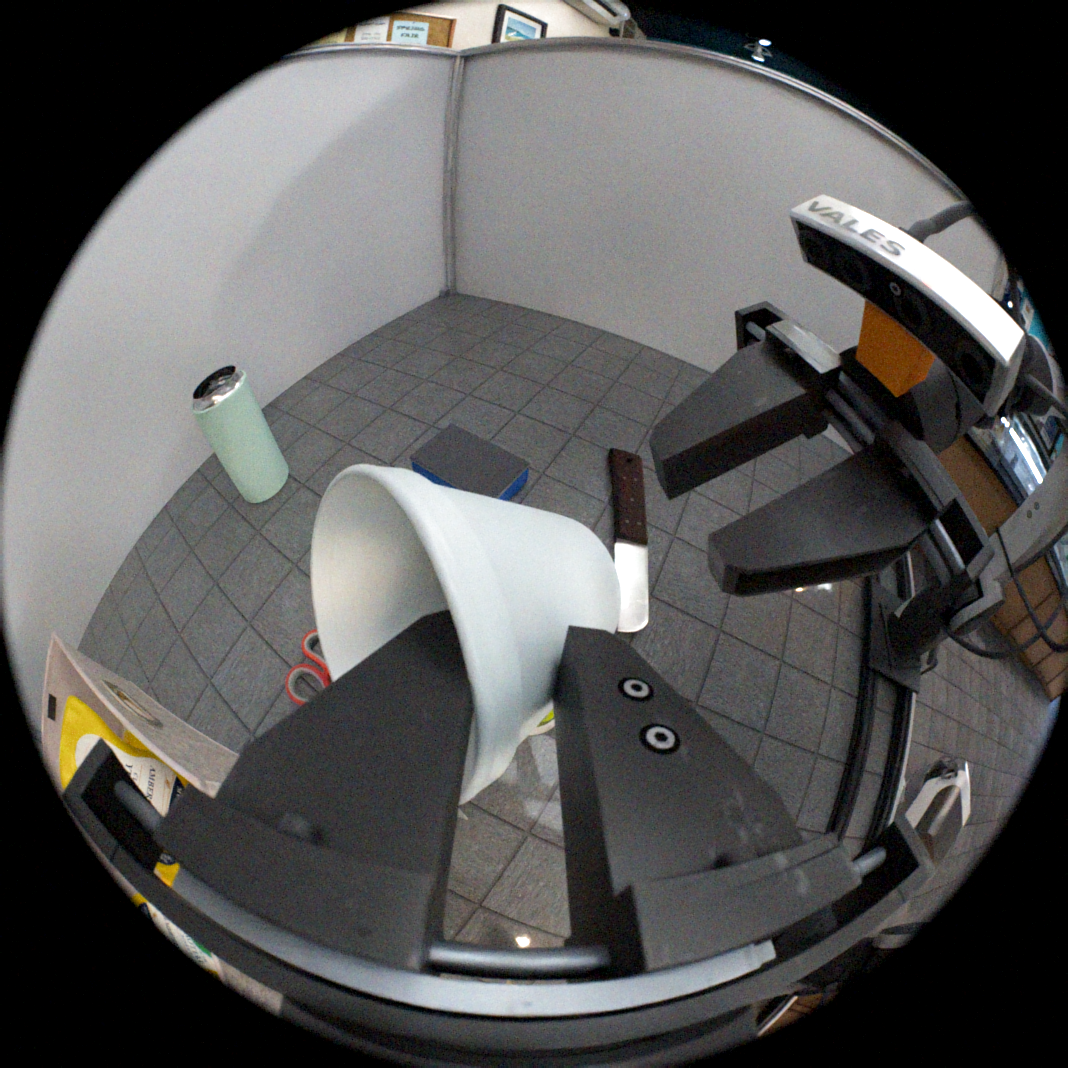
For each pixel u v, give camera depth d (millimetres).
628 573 367
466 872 214
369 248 494
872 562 95
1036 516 103
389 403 500
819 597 380
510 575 92
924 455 74
